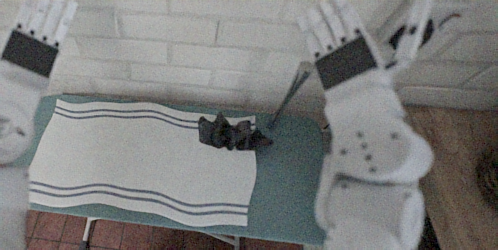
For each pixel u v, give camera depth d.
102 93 0.874
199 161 0.695
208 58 0.689
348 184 0.377
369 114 0.346
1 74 0.379
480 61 0.612
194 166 0.689
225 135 0.692
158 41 0.666
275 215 0.630
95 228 1.485
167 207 0.641
